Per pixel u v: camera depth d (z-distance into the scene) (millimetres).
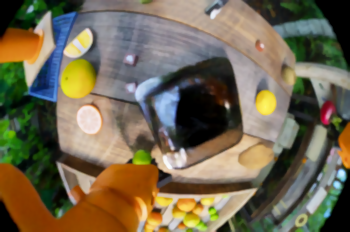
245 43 234
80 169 254
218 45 234
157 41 220
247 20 210
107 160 294
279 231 515
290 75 227
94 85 209
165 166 319
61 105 231
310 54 640
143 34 211
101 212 68
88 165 284
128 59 210
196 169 336
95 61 215
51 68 477
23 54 85
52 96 413
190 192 319
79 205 65
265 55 247
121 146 286
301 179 689
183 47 230
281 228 523
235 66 253
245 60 250
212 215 474
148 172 173
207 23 213
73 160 269
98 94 251
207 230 503
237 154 341
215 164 340
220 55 242
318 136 444
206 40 228
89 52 205
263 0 475
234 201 443
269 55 248
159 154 304
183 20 208
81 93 179
